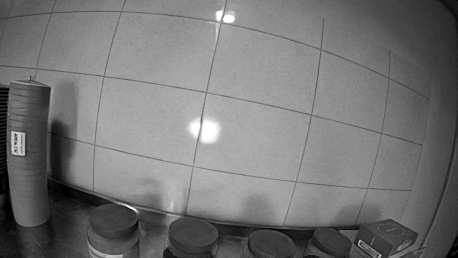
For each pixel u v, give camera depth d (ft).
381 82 1.707
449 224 2.127
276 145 1.676
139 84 1.544
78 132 1.533
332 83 1.664
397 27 1.669
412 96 1.760
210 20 1.536
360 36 1.644
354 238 1.403
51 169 1.537
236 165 1.666
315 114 1.678
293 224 1.766
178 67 1.556
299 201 1.745
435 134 1.853
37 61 1.420
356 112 1.710
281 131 1.668
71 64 1.467
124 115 1.557
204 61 1.567
